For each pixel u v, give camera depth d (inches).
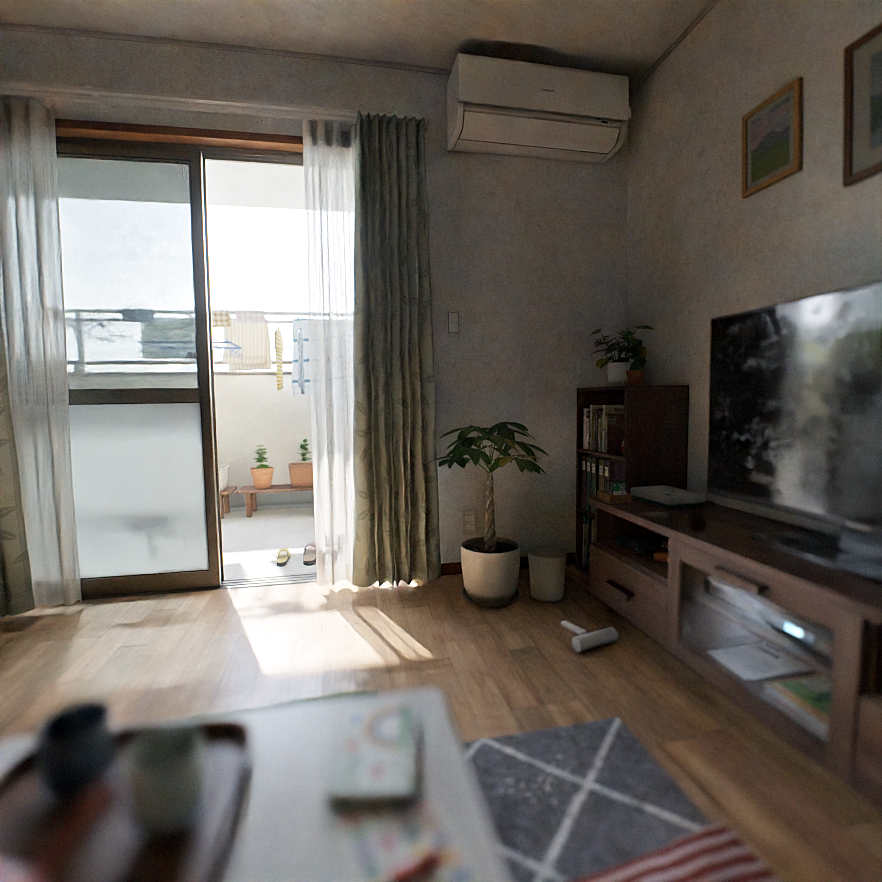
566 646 66.16
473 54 83.74
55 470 76.94
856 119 52.32
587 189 94.71
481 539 87.50
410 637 69.45
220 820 19.74
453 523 93.97
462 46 81.76
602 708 52.60
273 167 132.54
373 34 78.67
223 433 156.39
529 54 83.87
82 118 76.82
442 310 90.68
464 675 59.55
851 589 38.50
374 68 85.25
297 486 147.27
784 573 42.46
